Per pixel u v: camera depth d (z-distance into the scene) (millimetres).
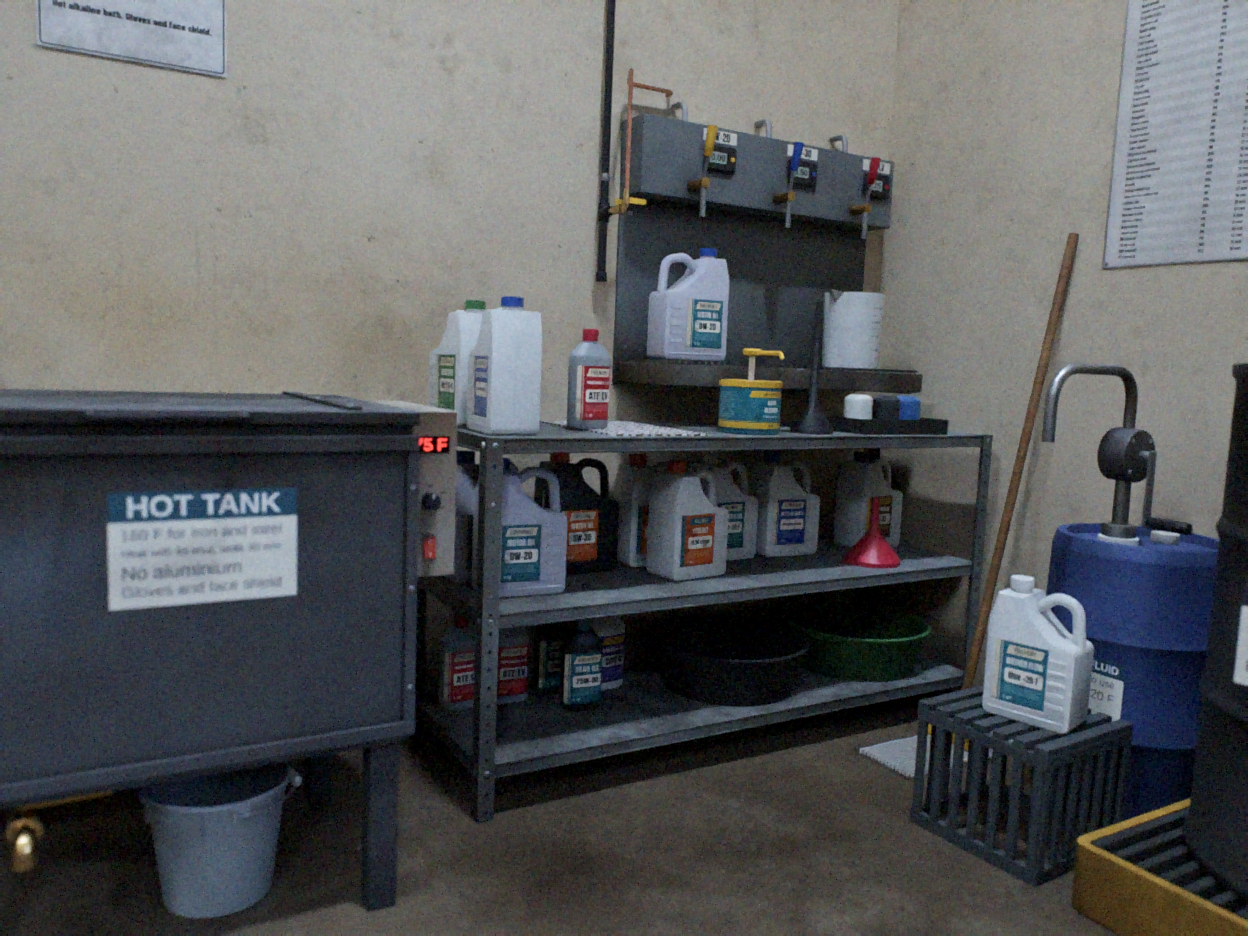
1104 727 1906
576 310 2534
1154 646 1964
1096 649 2026
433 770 2205
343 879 1735
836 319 2753
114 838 1846
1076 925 1683
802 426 2375
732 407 2270
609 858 1846
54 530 1322
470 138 2336
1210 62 2179
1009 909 1725
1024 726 1893
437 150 2298
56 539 1324
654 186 2483
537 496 2319
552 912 1658
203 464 1408
